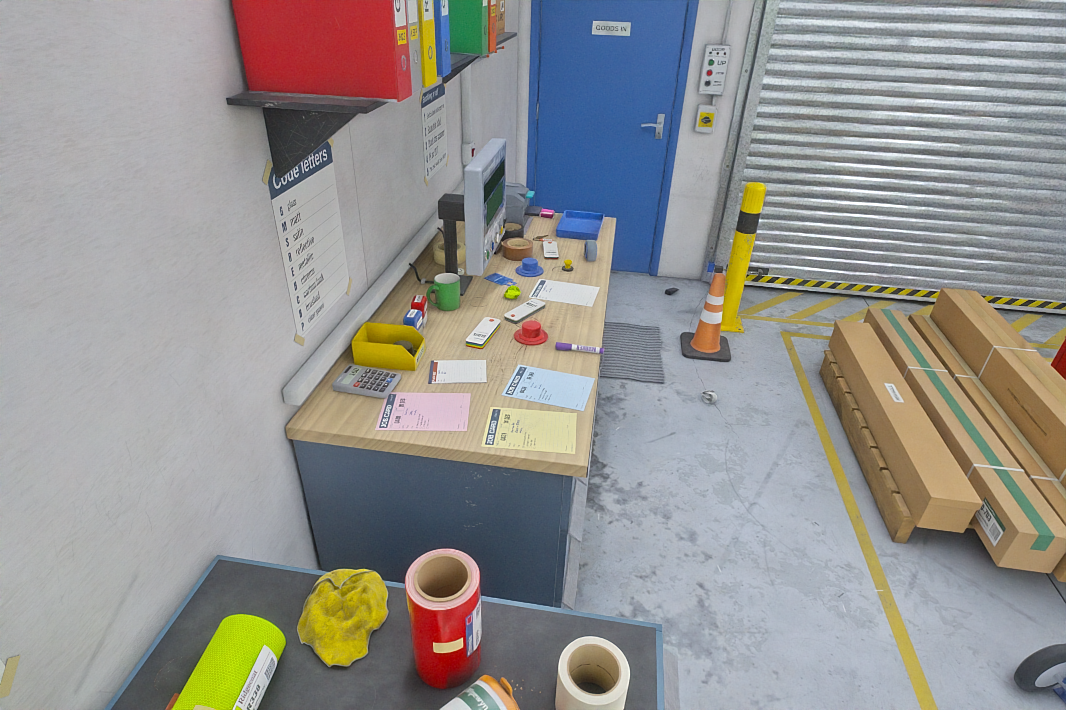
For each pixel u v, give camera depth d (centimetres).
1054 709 185.4
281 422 141.8
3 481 76.0
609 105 386.5
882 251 402.8
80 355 85.2
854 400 292.5
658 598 214.0
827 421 301.8
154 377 99.8
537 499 143.4
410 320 171.2
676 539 236.4
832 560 230.2
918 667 195.3
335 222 157.7
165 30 94.2
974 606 215.1
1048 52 333.1
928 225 388.6
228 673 90.6
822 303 410.1
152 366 99.1
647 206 415.6
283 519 147.7
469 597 91.2
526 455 136.8
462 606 90.5
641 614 208.5
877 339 311.3
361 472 147.8
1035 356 265.2
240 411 125.0
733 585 219.5
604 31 365.5
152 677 100.2
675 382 326.5
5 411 75.3
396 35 106.1
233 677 90.5
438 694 99.3
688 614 209.0
